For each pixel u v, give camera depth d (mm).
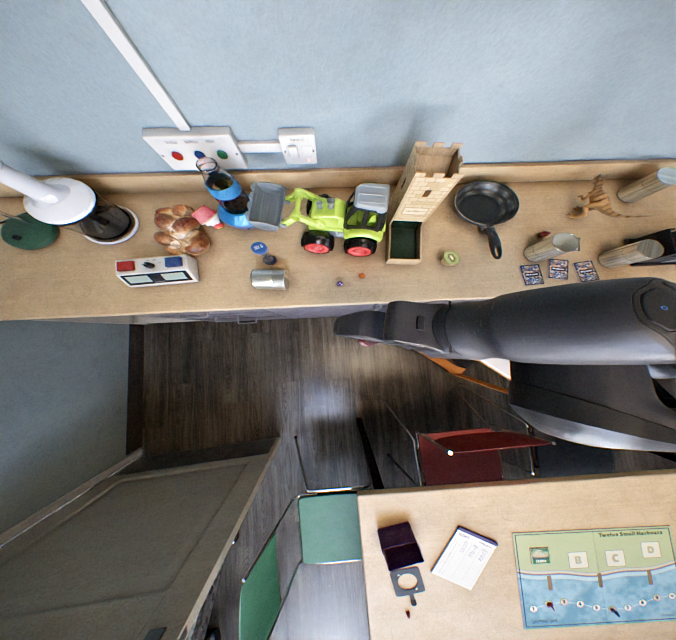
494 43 366
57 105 429
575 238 588
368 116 481
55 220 520
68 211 518
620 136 567
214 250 654
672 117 519
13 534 841
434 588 690
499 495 728
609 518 727
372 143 551
